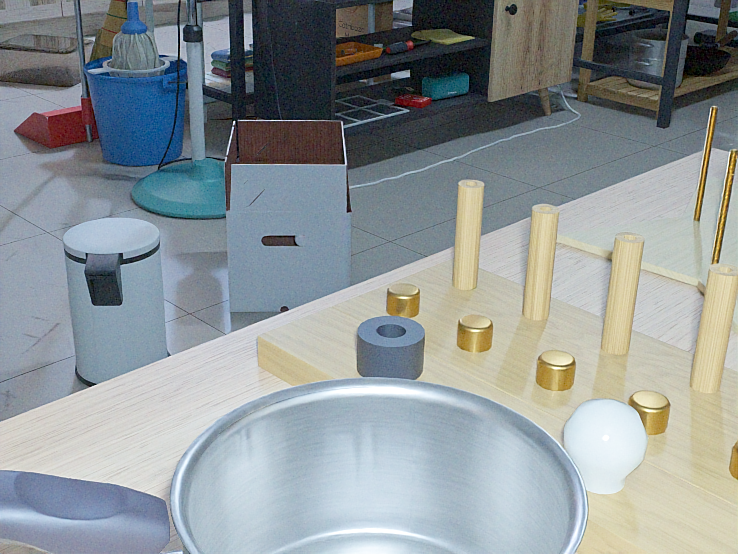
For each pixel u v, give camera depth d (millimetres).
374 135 3419
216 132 3410
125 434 482
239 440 368
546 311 556
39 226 2652
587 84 3818
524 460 366
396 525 411
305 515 404
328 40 2831
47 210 2753
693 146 3387
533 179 3061
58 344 2096
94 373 1933
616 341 521
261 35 3030
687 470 435
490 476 383
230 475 368
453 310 565
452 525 403
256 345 562
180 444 476
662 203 773
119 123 3020
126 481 450
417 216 2773
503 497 381
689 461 441
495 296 582
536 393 488
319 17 2831
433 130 3484
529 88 3478
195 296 2307
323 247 2190
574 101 3855
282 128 2406
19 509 290
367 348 487
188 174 2867
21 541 291
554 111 3727
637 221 739
